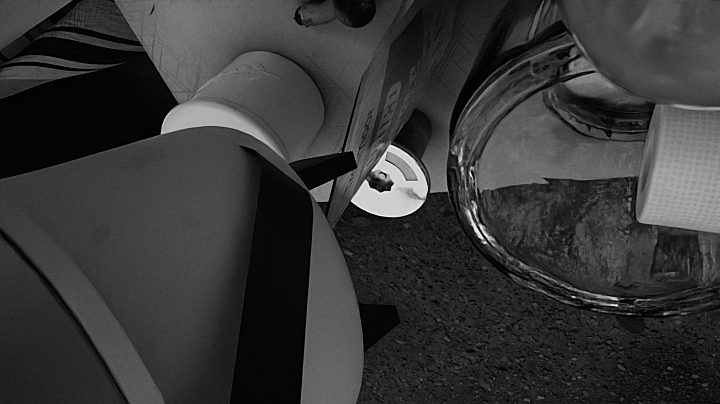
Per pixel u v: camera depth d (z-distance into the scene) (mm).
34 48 504
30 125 677
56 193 91
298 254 106
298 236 108
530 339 1805
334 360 114
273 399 89
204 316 94
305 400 109
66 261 76
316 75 465
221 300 96
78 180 95
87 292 74
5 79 493
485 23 392
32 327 69
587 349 1742
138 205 96
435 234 1645
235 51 476
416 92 346
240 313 98
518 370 1918
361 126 281
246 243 103
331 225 331
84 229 88
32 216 81
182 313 91
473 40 402
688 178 194
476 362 1967
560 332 1731
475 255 1645
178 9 468
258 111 415
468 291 1756
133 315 85
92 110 752
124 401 71
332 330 113
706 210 197
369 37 427
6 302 69
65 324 71
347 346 117
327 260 115
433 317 1889
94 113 754
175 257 94
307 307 108
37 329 69
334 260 117
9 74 494
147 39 499
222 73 444
